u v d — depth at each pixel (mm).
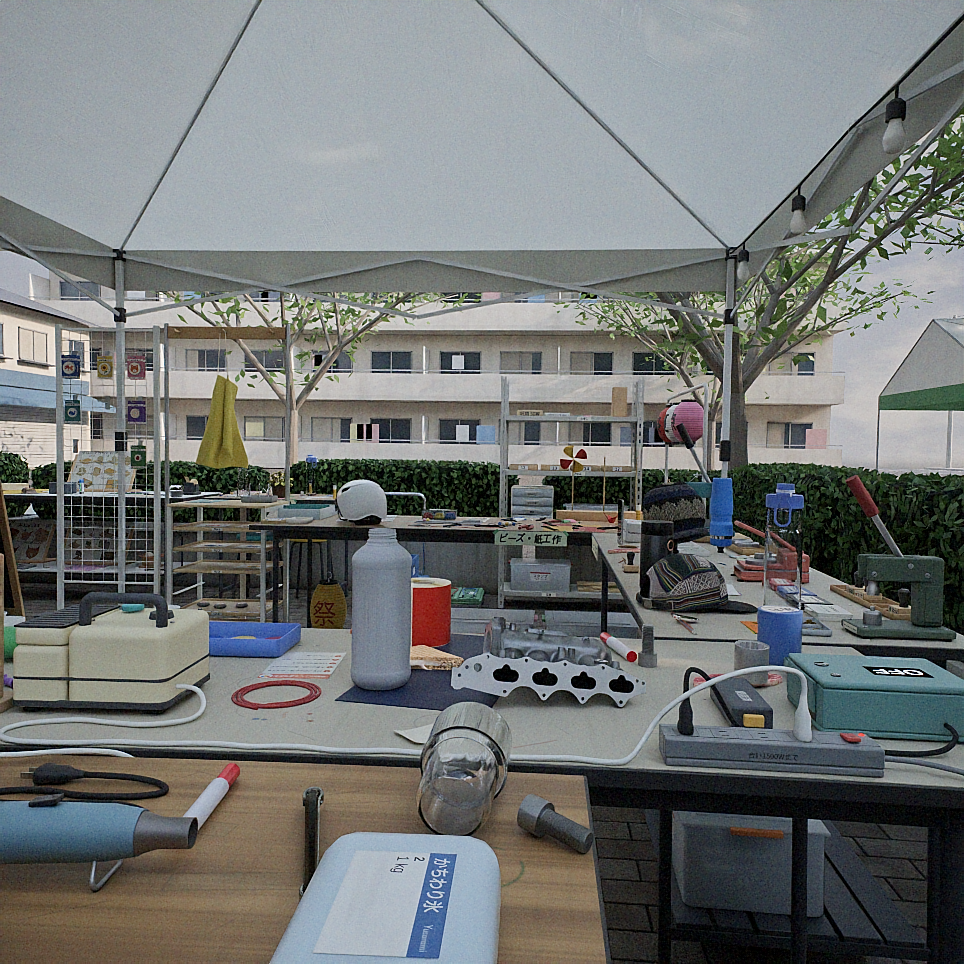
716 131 2732
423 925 471
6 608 3928
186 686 1033
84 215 3560
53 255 3506
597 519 3786
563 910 602
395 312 3875
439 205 3555
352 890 506
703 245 3764
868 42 1979
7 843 621
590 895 622
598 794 911
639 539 2934
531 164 3323
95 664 1013
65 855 624
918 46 1932
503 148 3249
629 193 3463
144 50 2702
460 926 472
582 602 5410
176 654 1035
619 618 3519
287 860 668
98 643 1012
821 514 3571
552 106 3076
